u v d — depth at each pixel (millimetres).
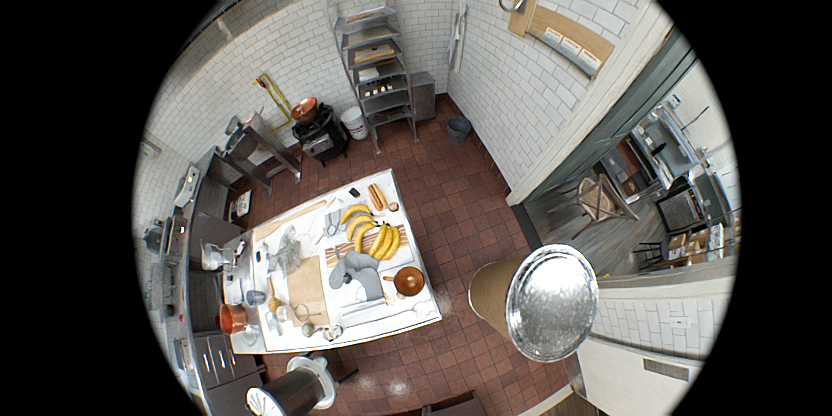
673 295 325
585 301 637
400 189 1840
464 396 1141
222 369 554
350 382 1157
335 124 1583
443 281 1533
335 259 724
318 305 646
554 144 935
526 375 1190
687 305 247
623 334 618
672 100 1020
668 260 1140
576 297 647
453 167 1939
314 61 1168
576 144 848
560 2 375
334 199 823
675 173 902
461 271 1562
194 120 709
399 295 653
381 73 1236
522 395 1109
